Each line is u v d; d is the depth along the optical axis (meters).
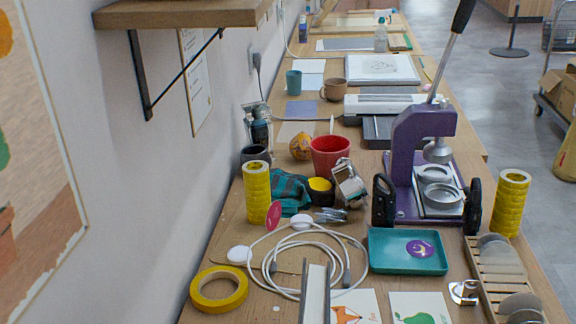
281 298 0.885
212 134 1.115
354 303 0.864
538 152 3.163
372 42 2.480
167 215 0.830
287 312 0.854
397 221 1.062
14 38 0.430
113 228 0.633
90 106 0.571
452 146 1.433
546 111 3.422
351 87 1.922
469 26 6.256
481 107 3.869
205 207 1.064
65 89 0.519
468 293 0.833
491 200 1.137
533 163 3.038
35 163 0.462
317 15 2.875
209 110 1.071
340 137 1.257
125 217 0.668
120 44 0.646
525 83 4.310
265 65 1.875
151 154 0.757
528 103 3.901
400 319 0.826
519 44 5.419
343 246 1.001
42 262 0.475
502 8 6.411
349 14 3.063
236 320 0.842
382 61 2.110
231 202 1.178
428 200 1.079
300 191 1.142
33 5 0.463
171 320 0.857
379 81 1.906
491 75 4.538
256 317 0.847
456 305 0.851
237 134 1.384
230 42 1.282
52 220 0.491
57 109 0.504
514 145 3.265
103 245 0.607
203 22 0.559
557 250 2.295
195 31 0.961
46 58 0.485
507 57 4.997
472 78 4.487
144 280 0.736
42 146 0.473
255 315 0.851
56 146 0.496
